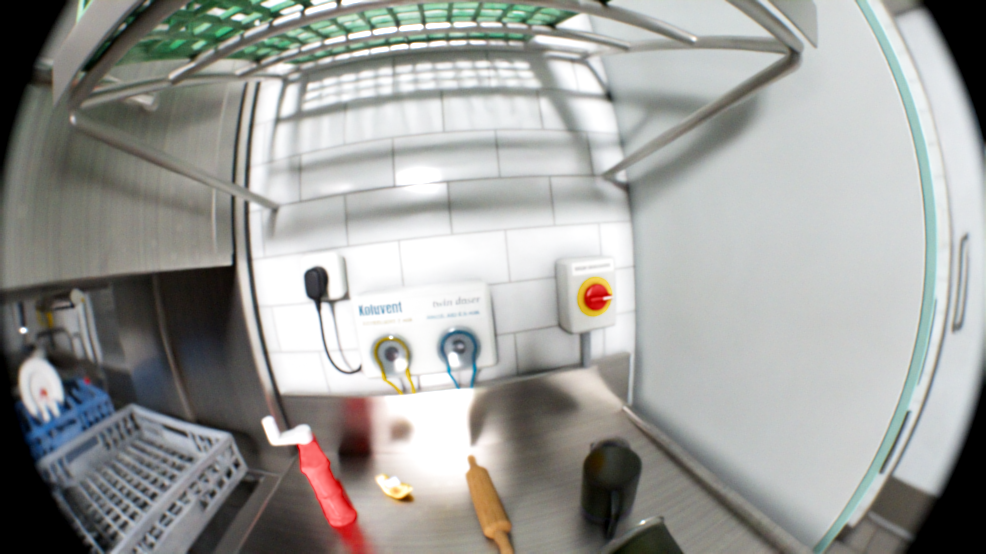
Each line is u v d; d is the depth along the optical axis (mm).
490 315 453
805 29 82
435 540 282
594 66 545
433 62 491
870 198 102
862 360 110
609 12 218
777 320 241
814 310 185
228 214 372
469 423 517
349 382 499
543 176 539
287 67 435
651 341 528
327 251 482
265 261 459
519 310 545
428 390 505
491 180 524
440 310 435
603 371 557
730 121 275
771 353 247
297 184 463
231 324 402
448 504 360
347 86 466
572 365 558
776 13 131
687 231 408
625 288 580
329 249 482
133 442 214
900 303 69
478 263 528
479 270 529
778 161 217
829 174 149
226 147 348
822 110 134
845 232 140
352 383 500
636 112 480
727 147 293
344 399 476
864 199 110
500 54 511
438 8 272
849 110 99
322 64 417
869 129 82
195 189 281
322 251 480
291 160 457
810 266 191
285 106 444
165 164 168
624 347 589
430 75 492
